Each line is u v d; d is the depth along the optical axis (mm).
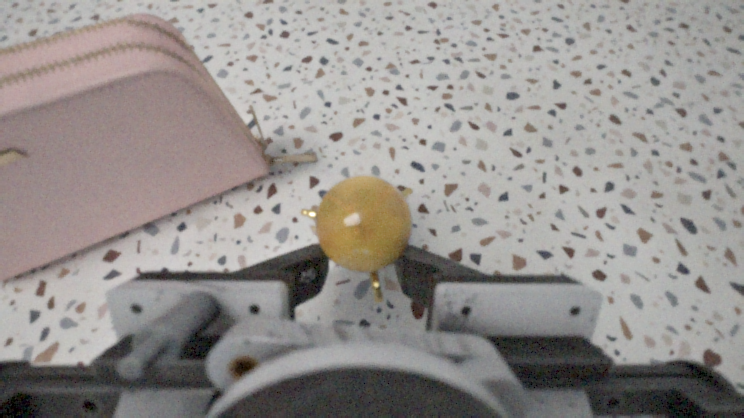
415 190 182
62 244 144
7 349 143
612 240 170
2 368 53
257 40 239
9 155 91
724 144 200
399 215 99
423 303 107
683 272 162
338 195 99
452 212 176
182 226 171
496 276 66
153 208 152
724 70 230
